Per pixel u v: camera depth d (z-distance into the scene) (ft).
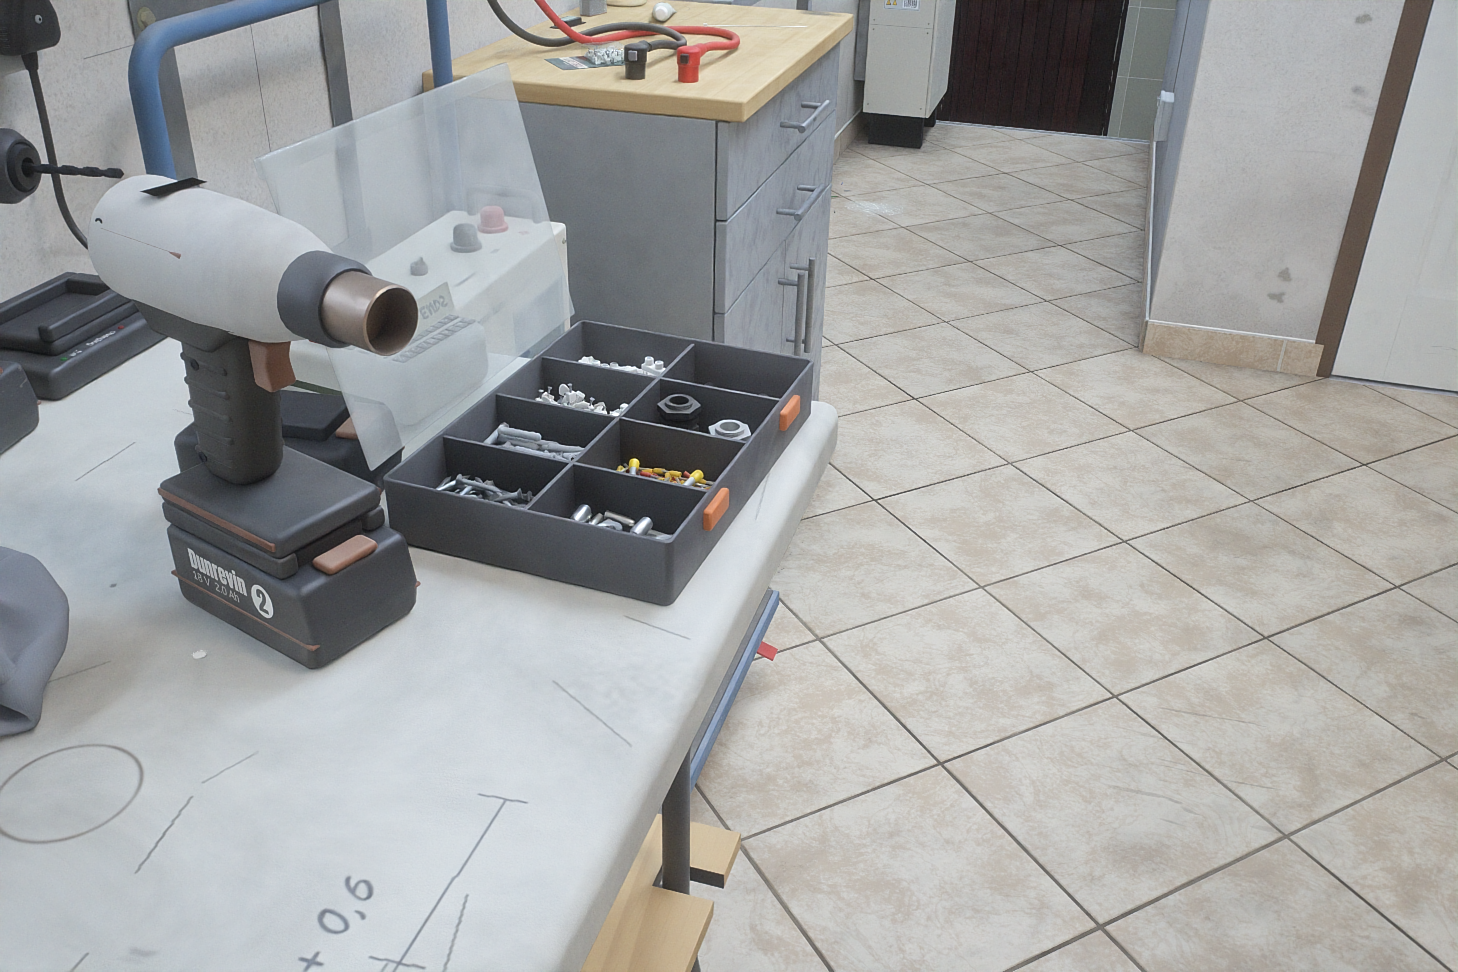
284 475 2.307
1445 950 5.016
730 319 5.803
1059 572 7.305
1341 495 8.137
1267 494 8.134
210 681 2.201
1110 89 19.485
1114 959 4.957
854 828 5.538
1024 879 5.303
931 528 7.697
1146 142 15.518
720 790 5.726
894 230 12.458
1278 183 9.153
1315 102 8.831
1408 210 8.973
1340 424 9.010
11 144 2.495
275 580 2.177
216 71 4.359
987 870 5.343
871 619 6.875
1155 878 5.320
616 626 2.363
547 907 1.788
